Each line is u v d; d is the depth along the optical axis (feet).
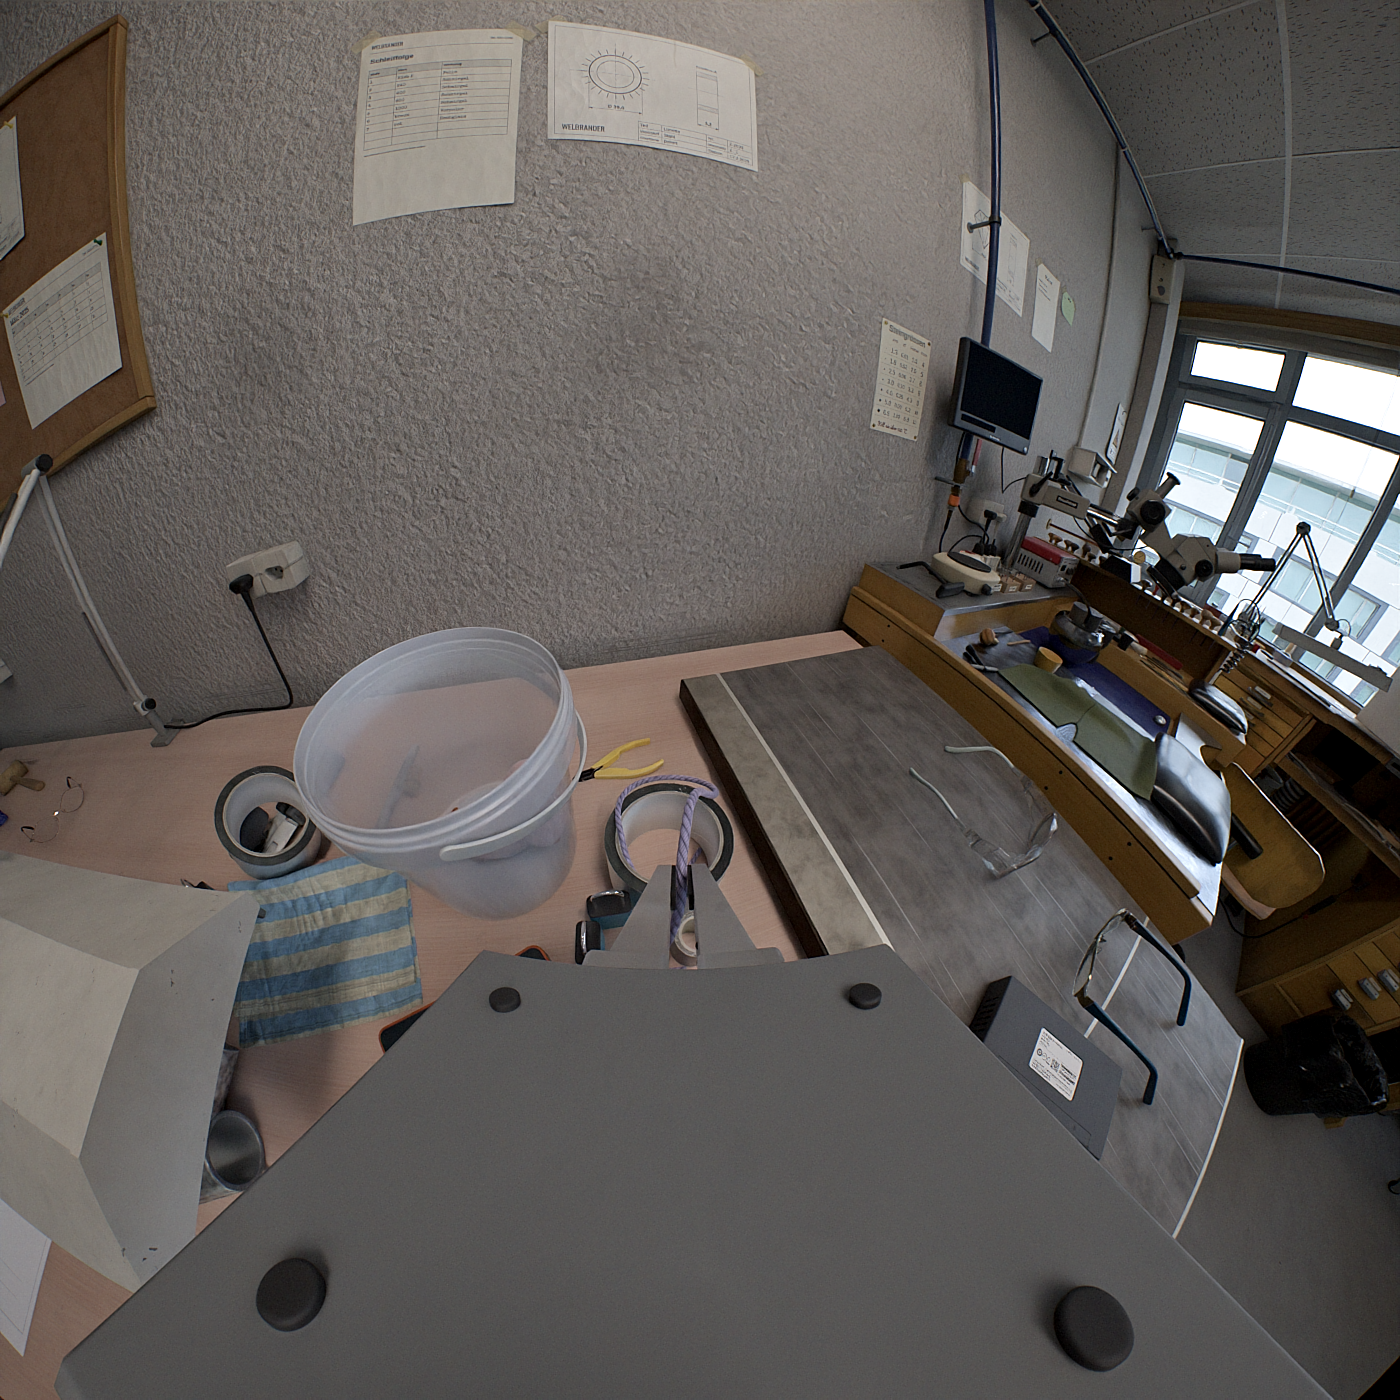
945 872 0.791
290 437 1.037
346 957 0.673
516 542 1.654
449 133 0.495
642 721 1.595
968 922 0.648
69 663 0.859
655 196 0.852
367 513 1.357
